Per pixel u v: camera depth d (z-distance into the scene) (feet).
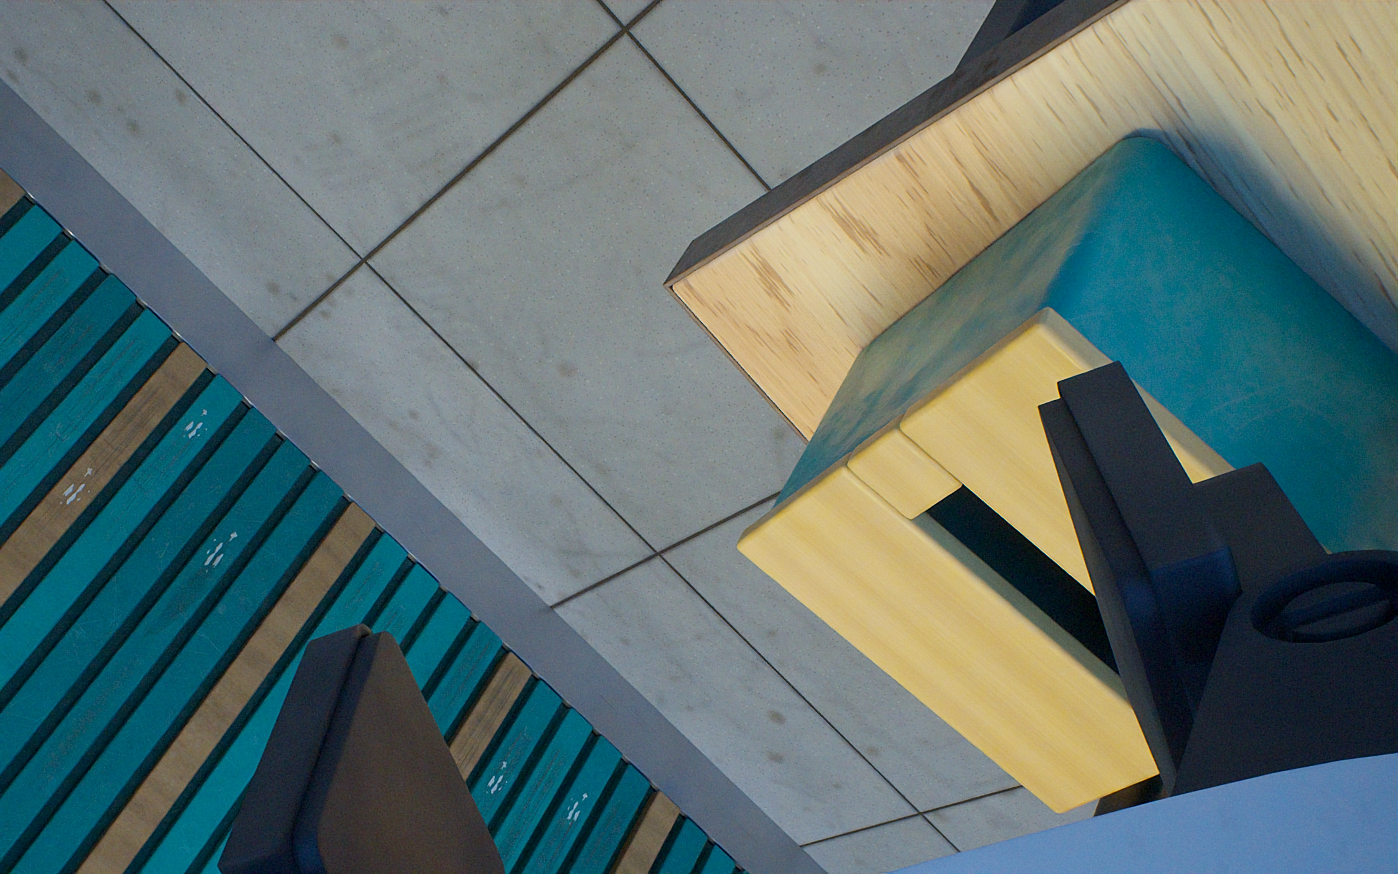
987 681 1.754
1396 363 1.644
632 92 4.825
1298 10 1.486
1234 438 1.507
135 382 5.903
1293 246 1.629
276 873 0.462
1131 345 1.490
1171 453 0.449
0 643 5.368
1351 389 1.601
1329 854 0.281
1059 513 1.565
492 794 6.191
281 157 5.573
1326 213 1.595
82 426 5.702
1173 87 1.575
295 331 6.120
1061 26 1.605
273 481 6.026
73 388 5.724
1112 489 0.445
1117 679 1.702
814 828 6.807
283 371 6.196
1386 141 1.529
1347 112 1.526
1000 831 6.329
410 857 0.526
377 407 6.209
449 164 5.286
